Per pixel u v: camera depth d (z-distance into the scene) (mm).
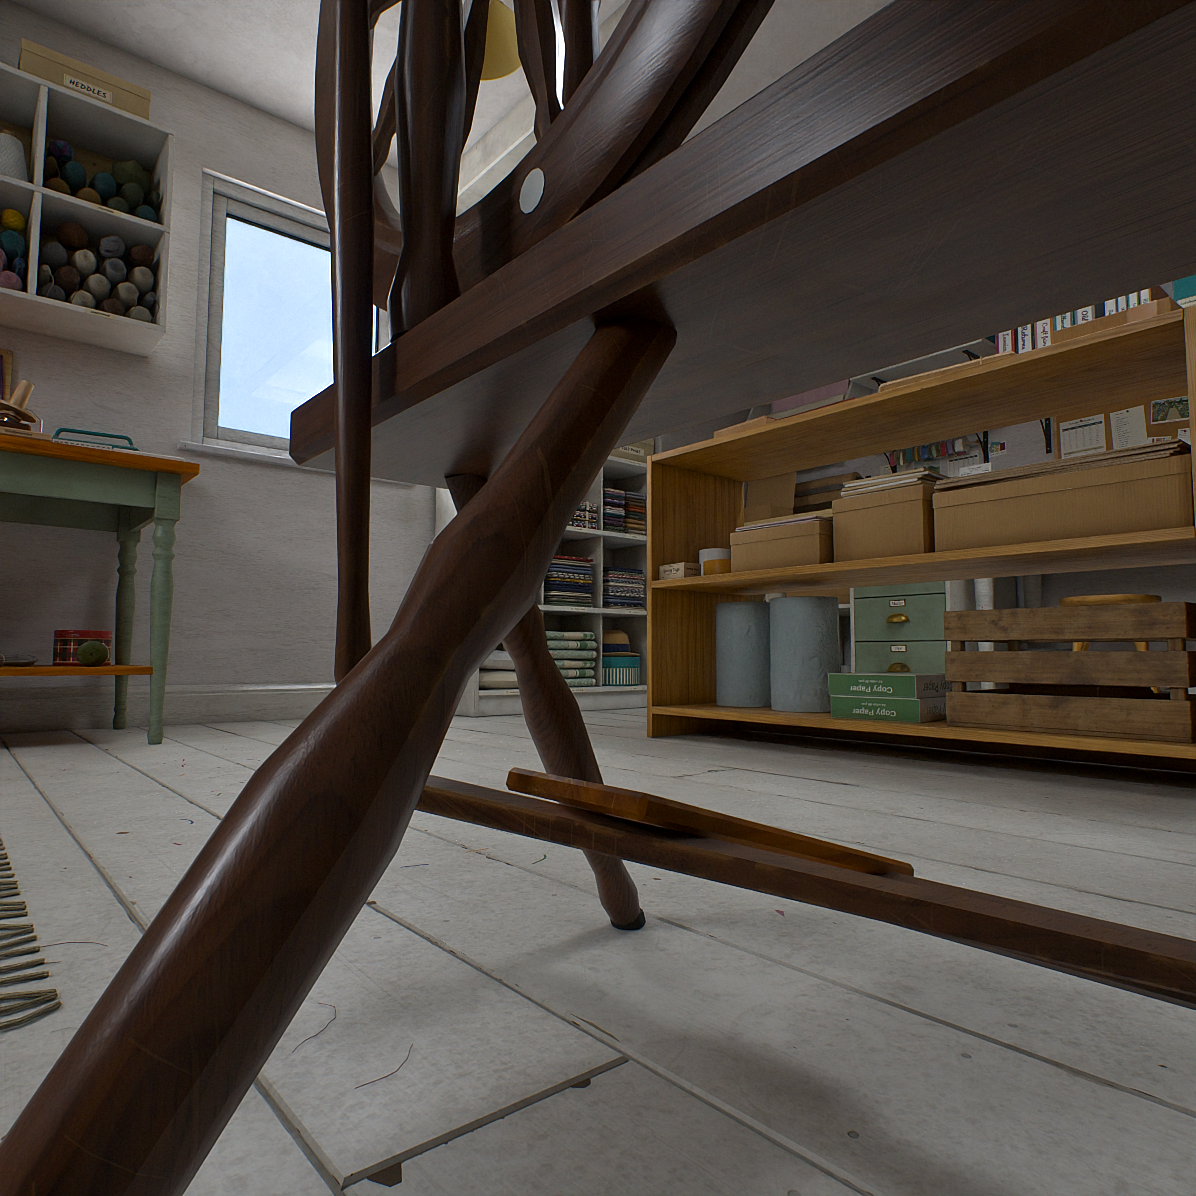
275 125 2939
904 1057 457
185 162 2729
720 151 228
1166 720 1345
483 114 2925
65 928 666
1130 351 1451
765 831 382
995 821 1118
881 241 231
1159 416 3146
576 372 272
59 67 2302
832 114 199
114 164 2445
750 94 2816
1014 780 1492
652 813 334
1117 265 244
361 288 385
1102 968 297
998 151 189
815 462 2289
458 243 457
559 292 285
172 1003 172
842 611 3772
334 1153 367
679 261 245
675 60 327
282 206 2969
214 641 2705
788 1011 516
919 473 1744
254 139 2886
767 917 702
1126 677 1393
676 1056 457
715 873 329
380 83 2769
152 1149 164
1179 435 3092
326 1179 355
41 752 1854
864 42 193
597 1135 382
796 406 4410
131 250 2407
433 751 220
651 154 359
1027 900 753
